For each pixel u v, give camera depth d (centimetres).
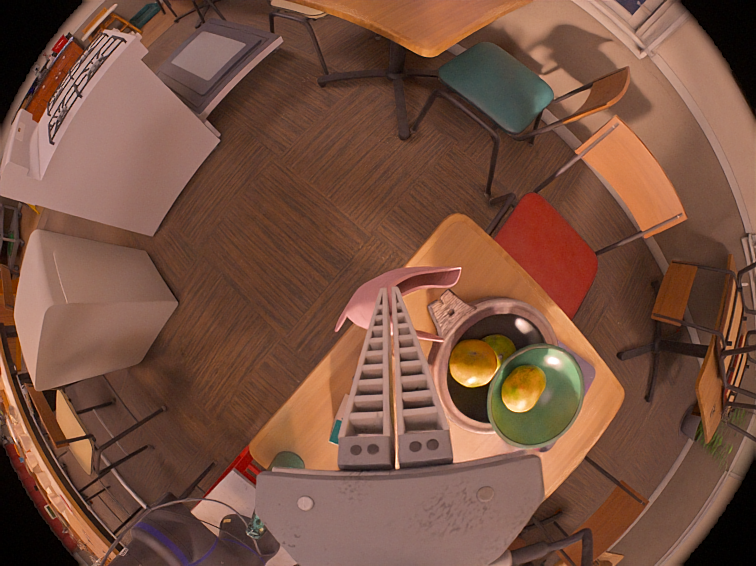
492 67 86.9
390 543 6.7
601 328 132.8
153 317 113.4
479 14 59.5
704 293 101.2
